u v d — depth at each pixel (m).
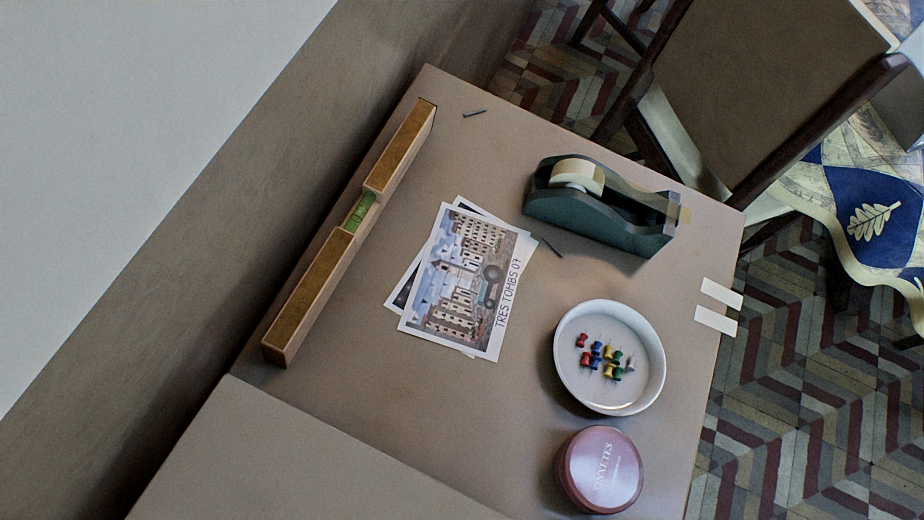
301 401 0.535
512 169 0.690
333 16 0.428
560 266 0.648
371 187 0.590
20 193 0.224
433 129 0.690
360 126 0.628
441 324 0.591
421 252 0.621
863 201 0.953
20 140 0.213
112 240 0.293
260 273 0.532
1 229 0.223
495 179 0.679
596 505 0.516
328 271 0.543
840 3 0.782
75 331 0.299
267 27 0.344
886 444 1.557
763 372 1.572
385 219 0.628
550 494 0.545
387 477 0.435
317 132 0.507
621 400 0.594
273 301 0.568
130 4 0.234
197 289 0.417
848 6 0.775
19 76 0.200
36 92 0.210
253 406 0.436
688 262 0.686
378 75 0.606
